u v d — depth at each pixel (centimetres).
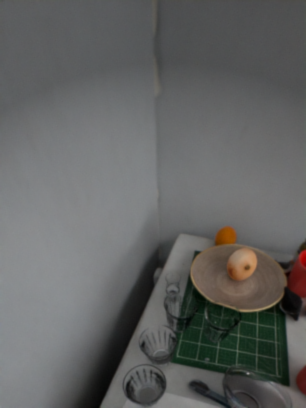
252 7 36.5
